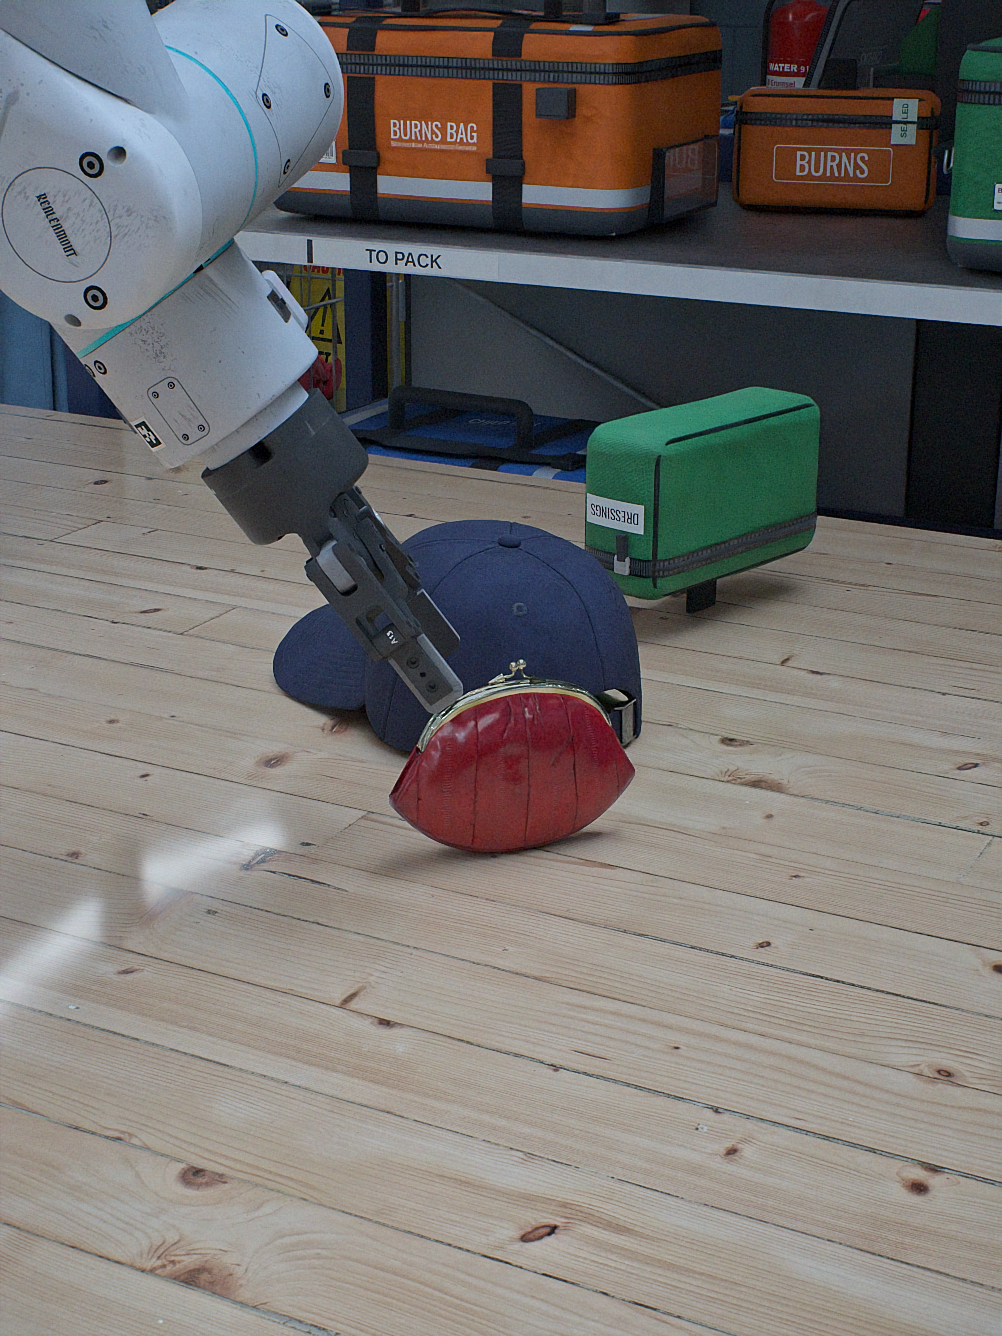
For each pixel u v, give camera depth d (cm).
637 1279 82.1
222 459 110.2
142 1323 79.4
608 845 119.9
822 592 164.3
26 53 88.1
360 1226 85.3
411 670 111.1
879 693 143.3
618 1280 82.1
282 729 136.4
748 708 140.5
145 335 105.9
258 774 129.3
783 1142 91.3
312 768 130.3
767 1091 95.2
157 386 107.0
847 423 252.8
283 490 109.6
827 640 153.6
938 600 162.6
